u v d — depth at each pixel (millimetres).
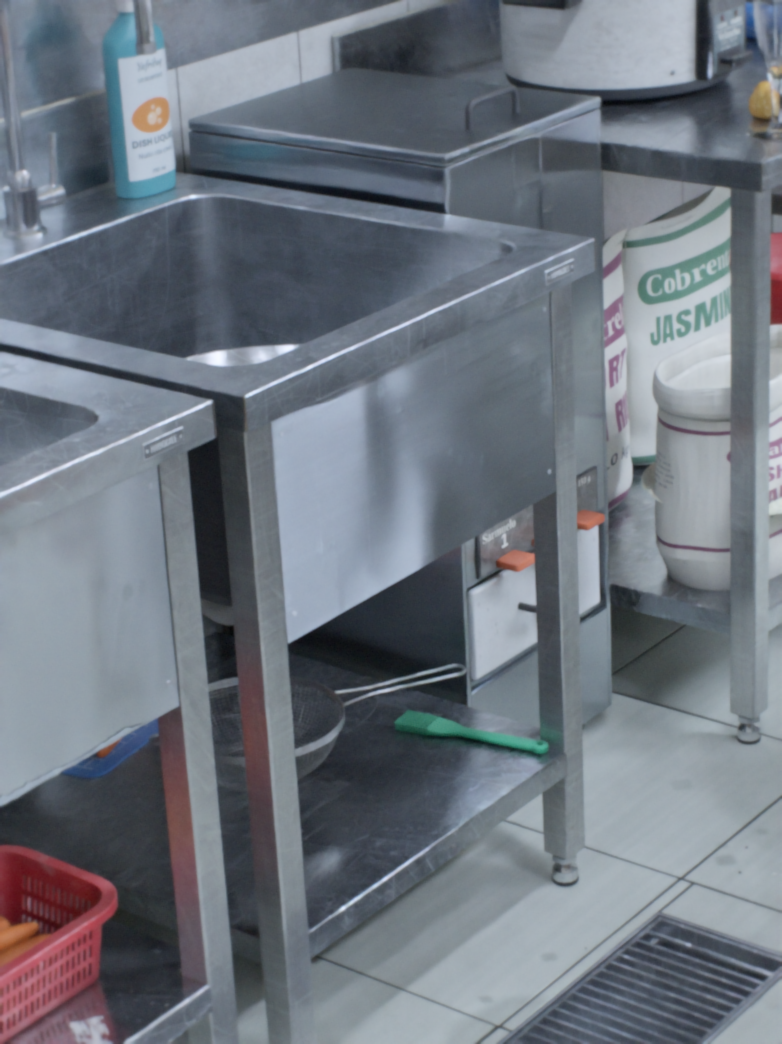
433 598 3297
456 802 3030
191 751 2549
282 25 3468
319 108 3299
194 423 2420
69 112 3159
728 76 3641
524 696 3429
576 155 3265
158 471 2429
